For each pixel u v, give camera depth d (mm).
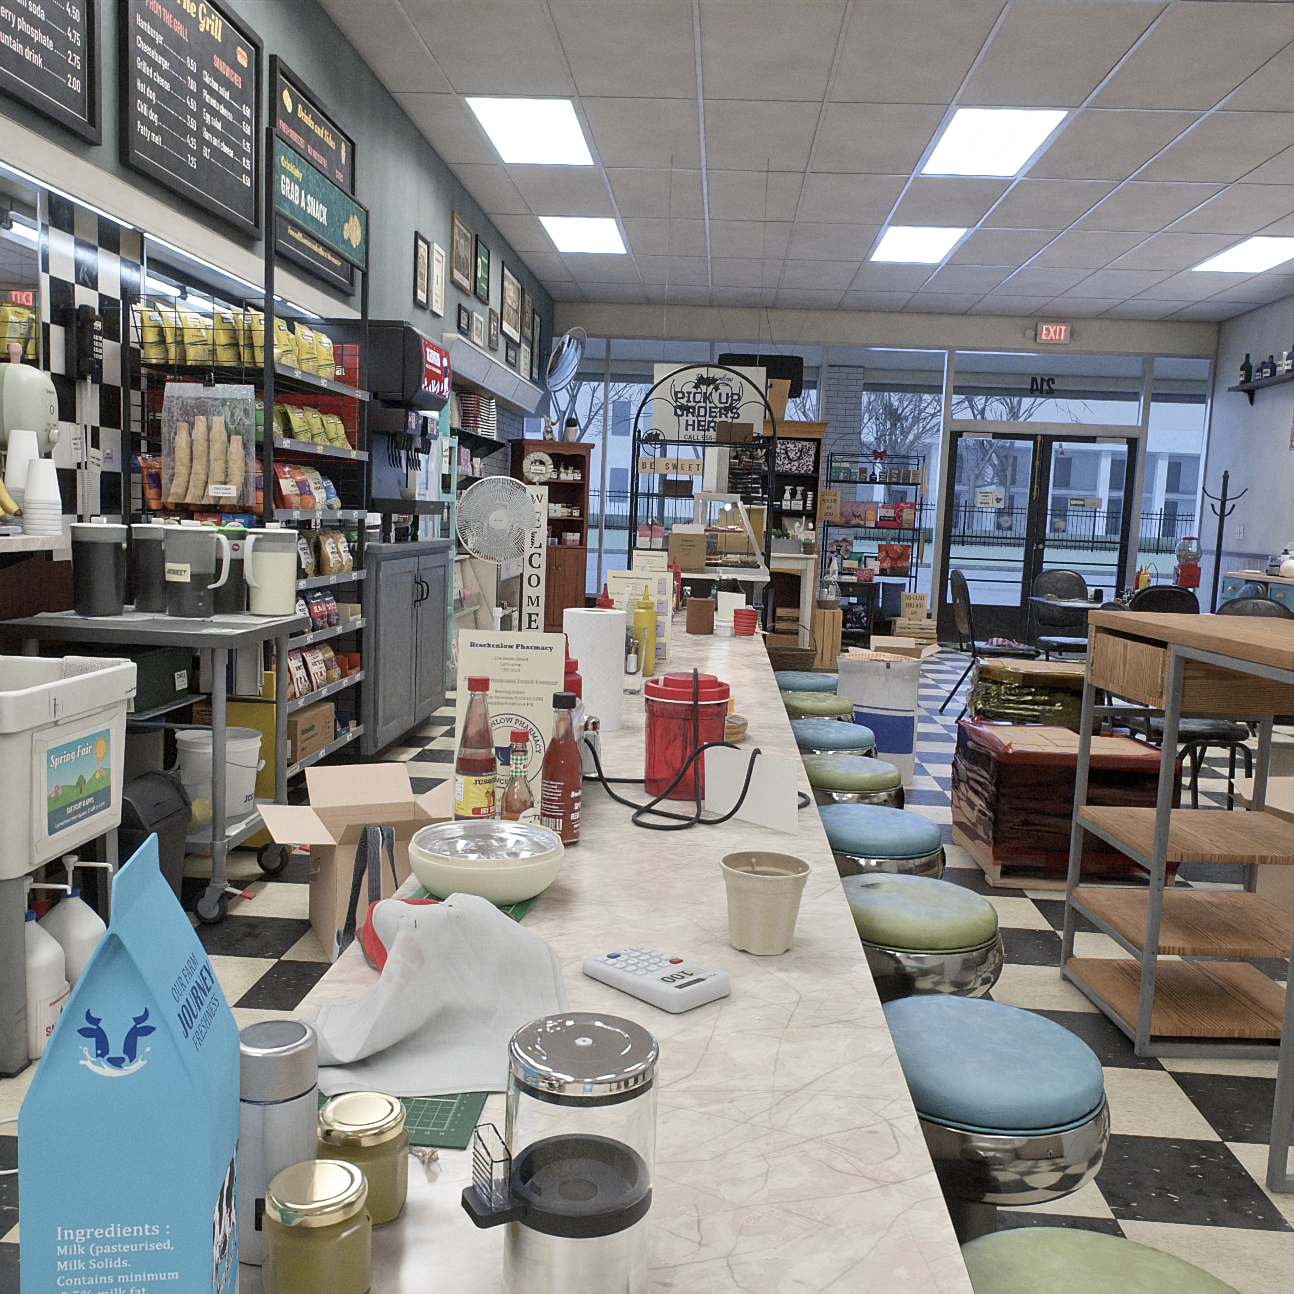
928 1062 1719
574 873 1432
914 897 2479
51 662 2807
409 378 5213
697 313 11806
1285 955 2763
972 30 4952
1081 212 7725
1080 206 7583
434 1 4893
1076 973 3127
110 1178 530
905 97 5767
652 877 1429
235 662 3849
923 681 9104
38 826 2438
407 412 5236
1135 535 11775
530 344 10621
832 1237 729
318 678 4583
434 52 5448
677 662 3482
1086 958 3192
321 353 4469
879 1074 946
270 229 3834
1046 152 6519
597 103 6037
